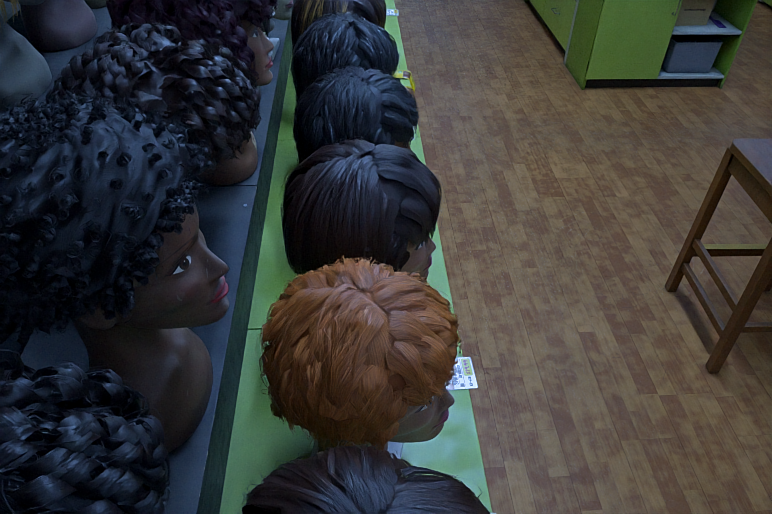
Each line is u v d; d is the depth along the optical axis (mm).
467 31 4341
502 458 1782
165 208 475
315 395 574
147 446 367
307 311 579
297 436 820
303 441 815
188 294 554
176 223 477
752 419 1890
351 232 745
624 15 3327
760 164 1776
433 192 787
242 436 819
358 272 603
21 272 453
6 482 307
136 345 615
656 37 3426
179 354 668
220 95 688
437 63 3909
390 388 577
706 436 1842
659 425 1872
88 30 1200
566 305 2264
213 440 697
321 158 781
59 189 437
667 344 2123
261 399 865
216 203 1023
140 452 357
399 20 4491
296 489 436
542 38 4262
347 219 736
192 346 701
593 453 1796
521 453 1795
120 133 481
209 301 591
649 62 3530
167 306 546
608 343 2124
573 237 2571
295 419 639
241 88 735
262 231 1145
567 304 2268
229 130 726
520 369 2033
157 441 384
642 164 3018
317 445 793
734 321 1876
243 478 773
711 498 1690
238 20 887
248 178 1081
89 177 446
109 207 448
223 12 846
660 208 2738
